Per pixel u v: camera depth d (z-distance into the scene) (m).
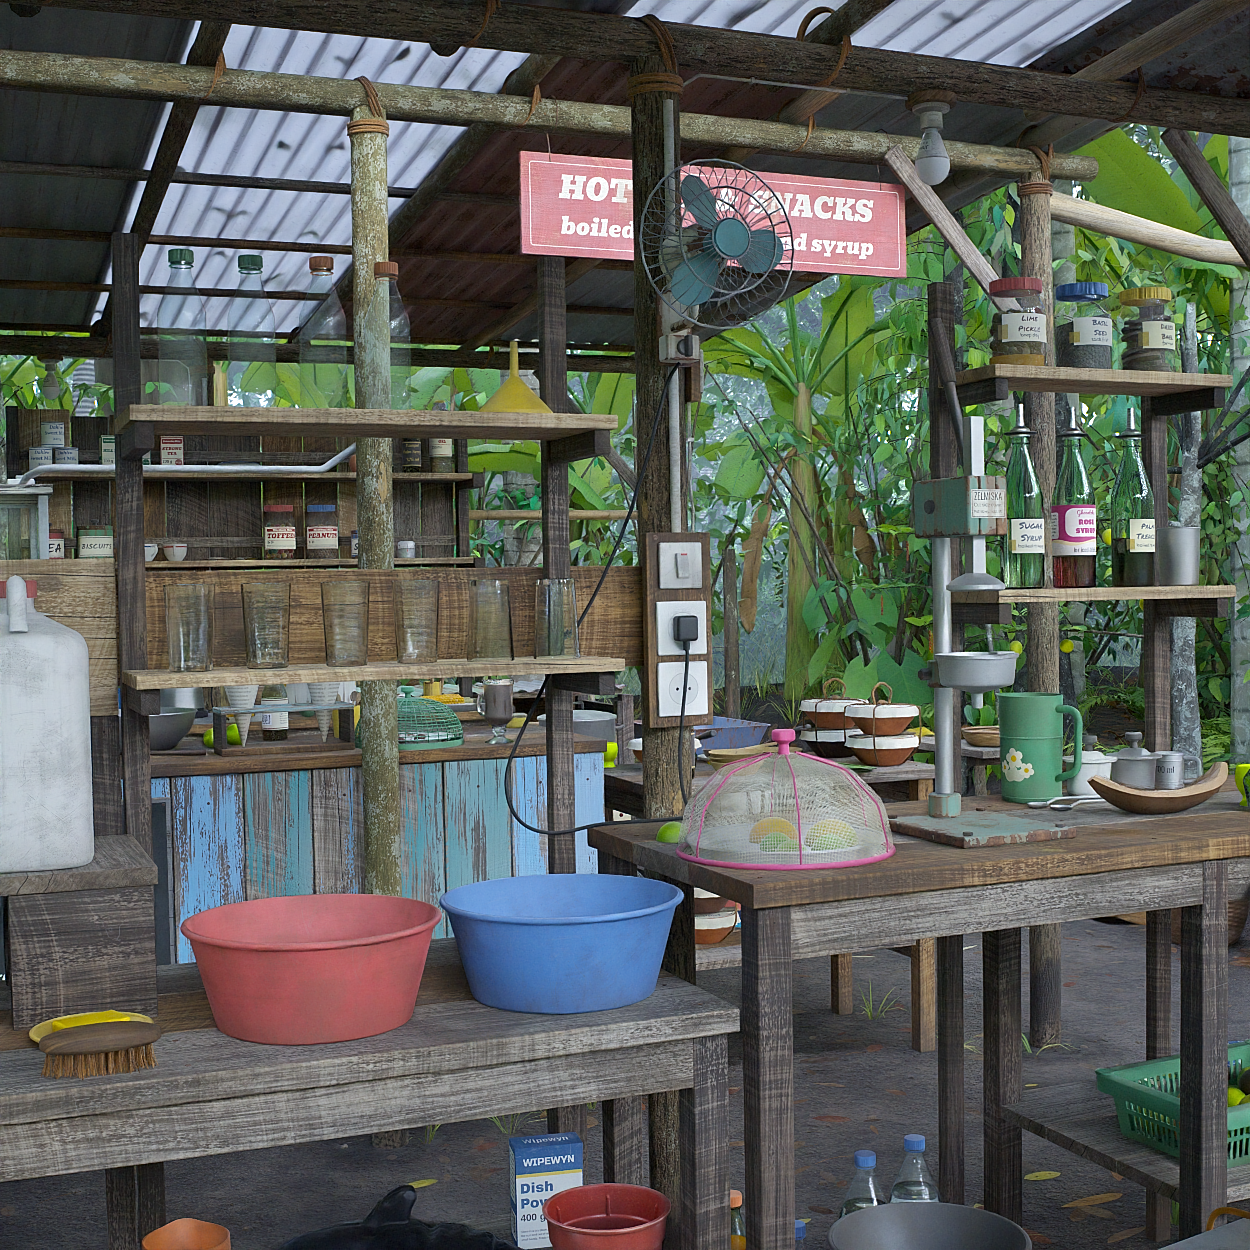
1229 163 6.724
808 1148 3.557
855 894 2.085
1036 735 2.699
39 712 1.974
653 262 2.617
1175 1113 2.456
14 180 4.374
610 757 4.380
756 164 4.529
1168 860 2.275
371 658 2.475
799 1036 4.449
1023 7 2.847
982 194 4.938
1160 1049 2.988
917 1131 3.651
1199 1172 2.327
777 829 2.316
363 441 3.554
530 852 3.820
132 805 2.294
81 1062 1.762
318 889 3.632
